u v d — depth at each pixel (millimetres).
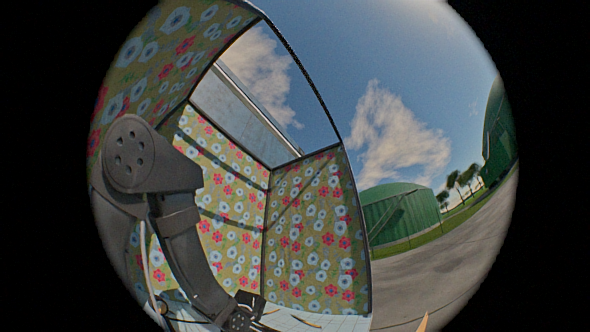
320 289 412
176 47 111
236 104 971
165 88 208
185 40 117
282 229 712
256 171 910
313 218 658
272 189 947
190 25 84
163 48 74
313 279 459
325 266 477
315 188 760
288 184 891
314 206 696
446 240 2296
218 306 71
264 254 657
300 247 594
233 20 191
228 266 444
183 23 62
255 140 1077
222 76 463
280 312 336
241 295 156
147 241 170
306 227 647
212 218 499
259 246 675
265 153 1149
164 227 65
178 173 87
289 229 690
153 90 149
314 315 310
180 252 72
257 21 277
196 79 416
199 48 205
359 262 418
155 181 60
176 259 65
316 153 904
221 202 580
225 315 68
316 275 466
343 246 497
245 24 270
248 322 86
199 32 133
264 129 1254
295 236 646
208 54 296
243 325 74
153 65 84
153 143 59
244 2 115
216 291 87
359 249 453
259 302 152
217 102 779
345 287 372
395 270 2279
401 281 1394
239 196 702
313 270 489
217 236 480
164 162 71
